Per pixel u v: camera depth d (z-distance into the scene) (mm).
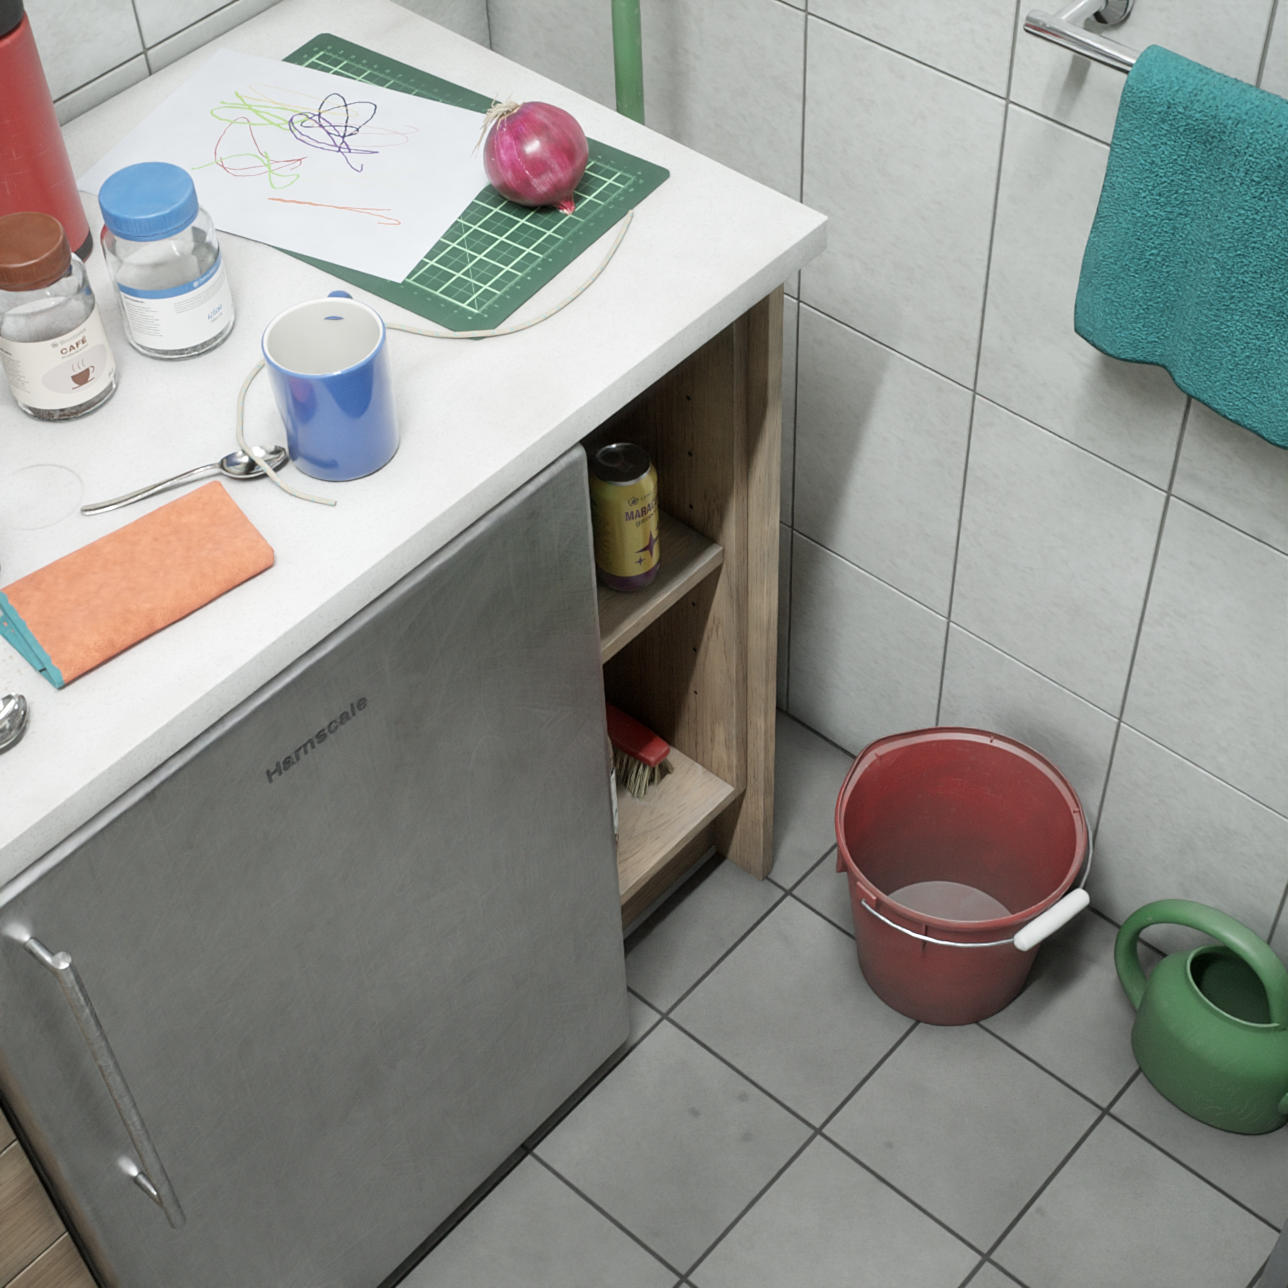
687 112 1875
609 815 1770
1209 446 1680
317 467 1370
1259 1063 1926
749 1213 1972
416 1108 1765
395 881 1550
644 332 1472
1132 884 2112
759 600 1896
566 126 1524
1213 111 1381
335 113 1658
